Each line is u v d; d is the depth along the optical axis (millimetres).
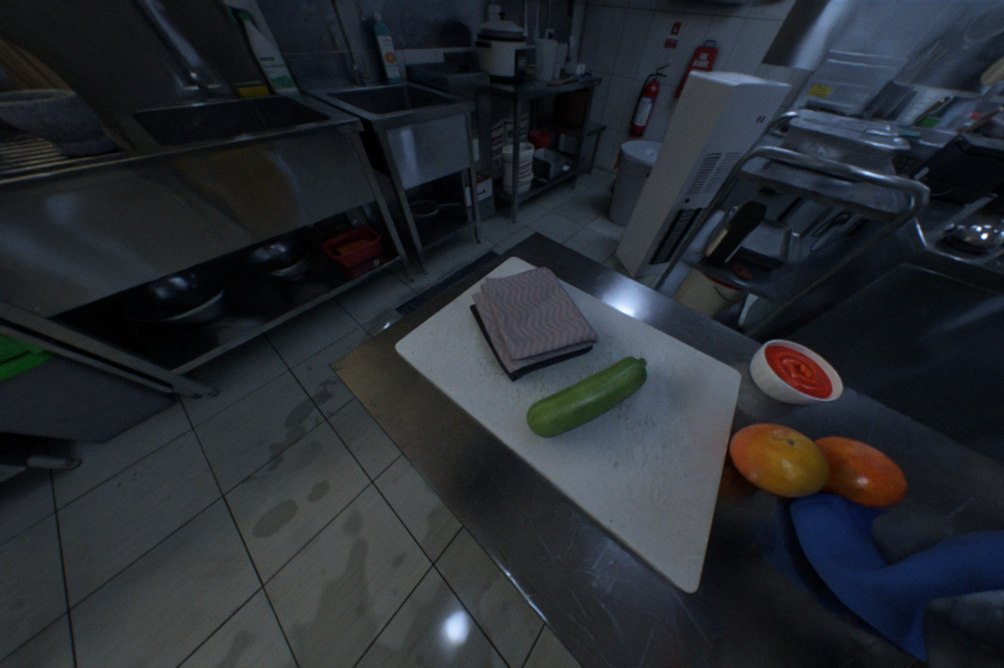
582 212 2407
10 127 777
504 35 1545
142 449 1018
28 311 700
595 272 510
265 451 1038
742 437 276
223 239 911
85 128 665
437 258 1864
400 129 1153
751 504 278
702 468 284
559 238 2114
